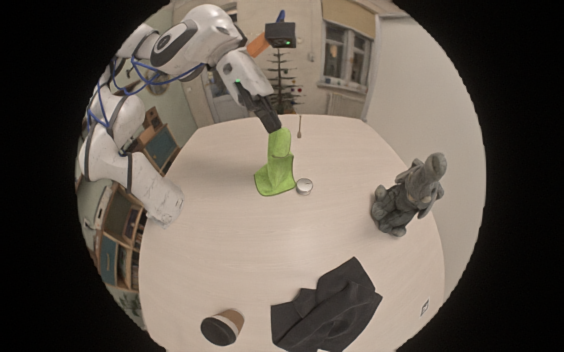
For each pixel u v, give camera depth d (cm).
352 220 27.3
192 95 146.6
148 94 60.6
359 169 39.1
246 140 52.4
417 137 29.4
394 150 48.2
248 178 37.8
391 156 44.9
